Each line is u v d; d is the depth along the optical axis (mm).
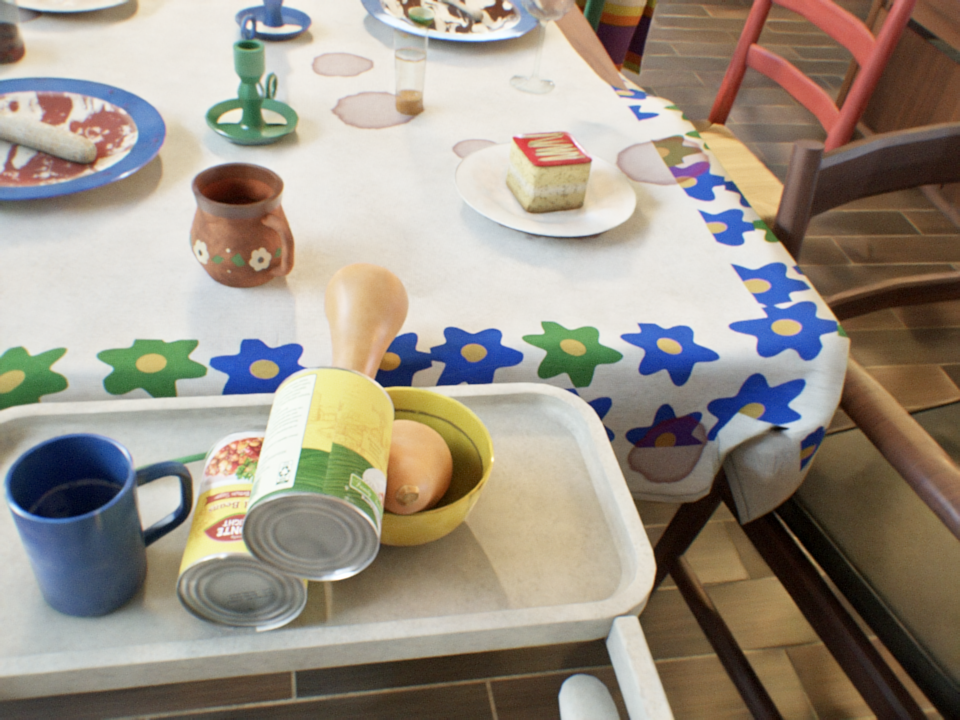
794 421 853
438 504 670
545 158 968
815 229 2586
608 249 973
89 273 850
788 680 1486
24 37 1211
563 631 600
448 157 1088
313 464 510
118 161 964
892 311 2318
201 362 746
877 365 2142
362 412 552
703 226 1014
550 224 967
